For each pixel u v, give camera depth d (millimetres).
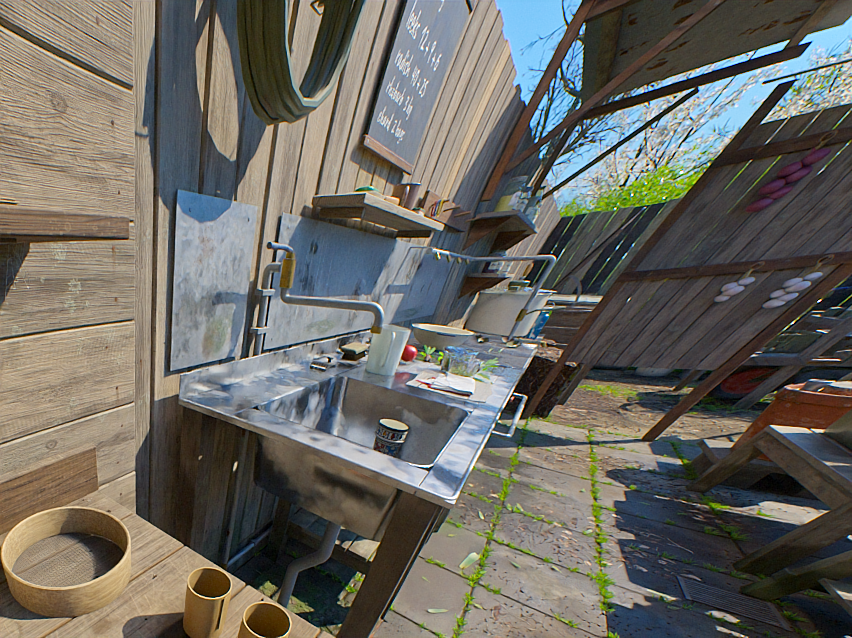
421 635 1401
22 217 290
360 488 767
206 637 445
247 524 1593
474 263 2796
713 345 2799
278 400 951
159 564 560
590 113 2790
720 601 1598
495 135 1855
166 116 617
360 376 1178
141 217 667
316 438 749
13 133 411
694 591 1638
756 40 2384
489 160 1967
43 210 299
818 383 2268
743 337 2731
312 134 895
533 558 1792
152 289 770
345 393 1176
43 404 595
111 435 727
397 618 1472
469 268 2746
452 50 1166
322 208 1023
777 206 2543
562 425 3423
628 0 1741
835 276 2516
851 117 2376
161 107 605
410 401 1051
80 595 458
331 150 969
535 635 1404
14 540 537
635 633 1435
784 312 2635
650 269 2834
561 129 1907
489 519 2070
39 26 394
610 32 2012
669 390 4469
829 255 2476
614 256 5336
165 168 657
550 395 3506
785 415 2318
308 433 767
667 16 2040
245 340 1057
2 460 585
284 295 945
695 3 1993
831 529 1607
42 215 300
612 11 1781
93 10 422
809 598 1648
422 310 2229
